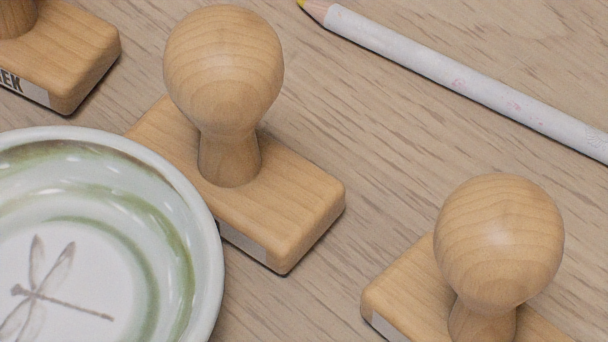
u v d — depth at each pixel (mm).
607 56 503
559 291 456
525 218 381
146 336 437
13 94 494
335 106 492
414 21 510
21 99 493
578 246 464
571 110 491
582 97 494
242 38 410
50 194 461
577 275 459
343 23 500
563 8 513
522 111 482
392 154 482
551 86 496
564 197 474
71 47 482
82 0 515
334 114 490
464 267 383
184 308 437
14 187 460
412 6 513
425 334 429
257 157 454
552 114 480
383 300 435
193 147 462
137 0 515
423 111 491
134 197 457
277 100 493
